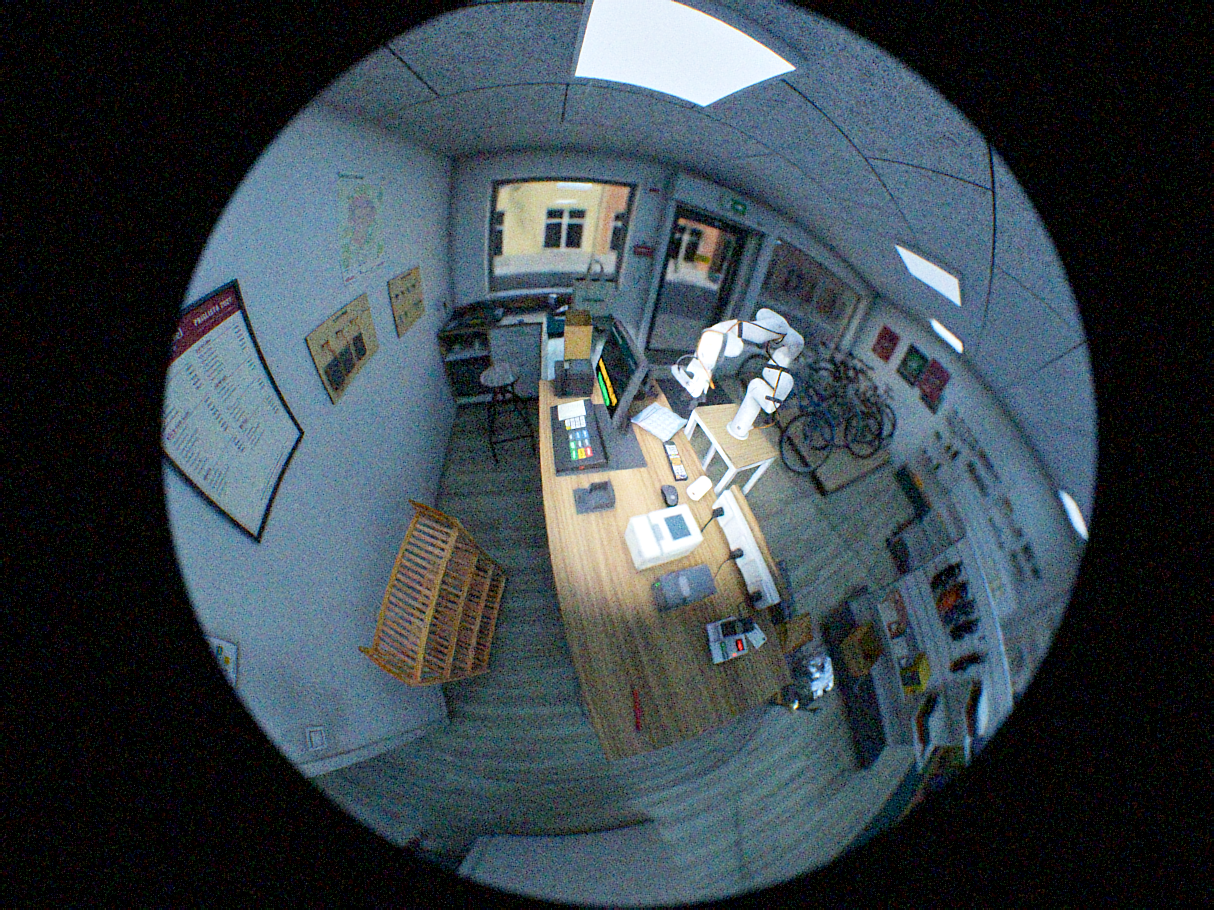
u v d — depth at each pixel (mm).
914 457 2651
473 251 1635
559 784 413
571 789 395
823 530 2014
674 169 1435
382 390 966
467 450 2026
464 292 1909
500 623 1183
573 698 935
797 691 754
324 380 463
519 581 1413
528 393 2474
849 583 1591
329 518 465
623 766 589
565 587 677
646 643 590
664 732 374
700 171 1396
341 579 429
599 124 682
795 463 2617
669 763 612
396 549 940
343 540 522
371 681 284
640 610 663
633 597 690
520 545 1588
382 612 471
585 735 748
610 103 432
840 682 876
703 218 2024
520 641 1136
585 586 692
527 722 740
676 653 573
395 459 1109
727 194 1562
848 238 1351
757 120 353
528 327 1971
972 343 712
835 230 1377
